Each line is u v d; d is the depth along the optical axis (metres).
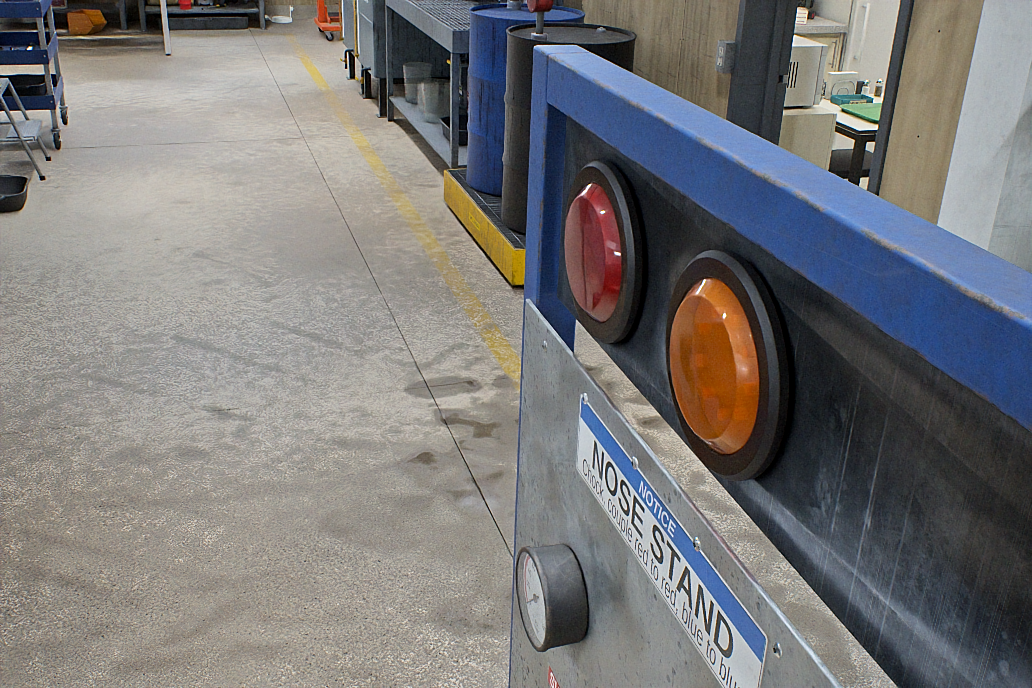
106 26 10.856
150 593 2.796
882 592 0.522
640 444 0.744
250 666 2.562
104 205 5.674
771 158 0.587
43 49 6.410
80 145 6.736
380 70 7.530
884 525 0.515
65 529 3.039
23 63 6.406
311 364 4.042
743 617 0.619
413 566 2.936
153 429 3.563
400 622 2.724
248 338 4.233
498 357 4.150
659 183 0.723
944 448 0.467
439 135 6.544
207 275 4.822
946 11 2.972
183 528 3.062
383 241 5.308
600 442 0.819
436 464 3.422
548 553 0.902
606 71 0.800
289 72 9.040
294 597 2.800
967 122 2.976
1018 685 0.437
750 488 0.641
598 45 4.451
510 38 4.615
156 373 3.933
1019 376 0.397
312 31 10.993
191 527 3.067
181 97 8.052
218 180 6.152
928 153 3.101
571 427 0.883
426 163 6.621
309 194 5.967
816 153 4.612
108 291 4.618
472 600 2.813
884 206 0.513
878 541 0.521
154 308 4.469
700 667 0.684
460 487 3.304
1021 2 2.866
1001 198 3.124
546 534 0.980
